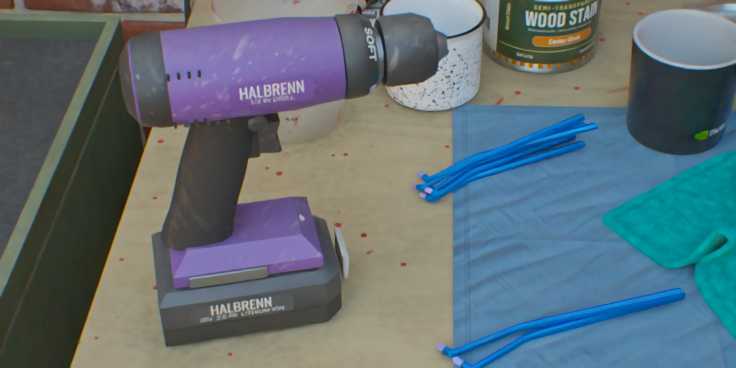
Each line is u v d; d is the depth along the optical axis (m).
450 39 0.974
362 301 0.842
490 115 1.019
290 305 0.801
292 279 0.792
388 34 0.714
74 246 1.033
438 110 1.022
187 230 0.770
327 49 0.701
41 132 1.049
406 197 0.934
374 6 1.129
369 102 1.038
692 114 0.941
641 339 0.809
